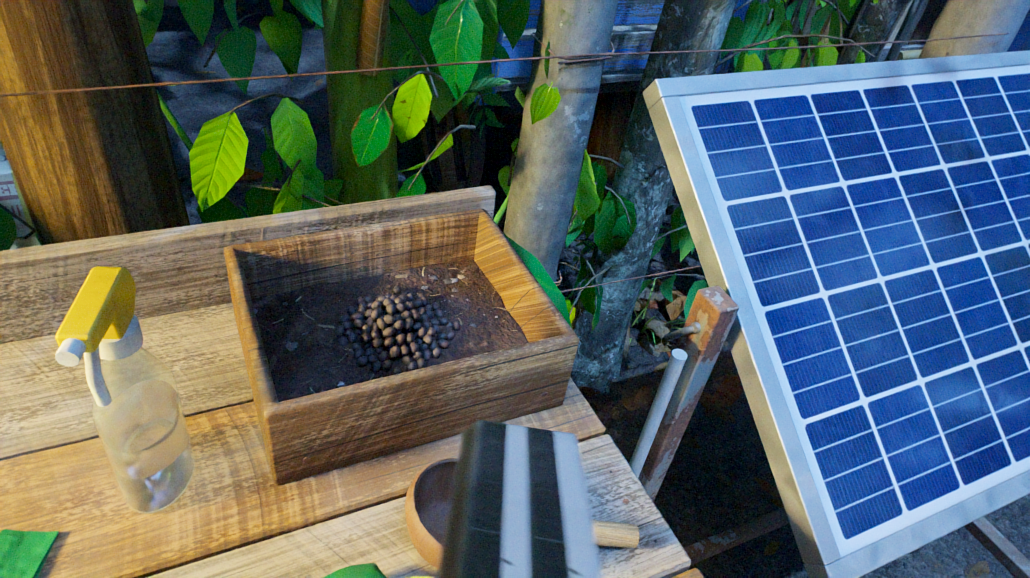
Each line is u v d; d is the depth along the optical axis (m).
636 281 1.582
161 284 0.753
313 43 3.366
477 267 0.858
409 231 0.801
